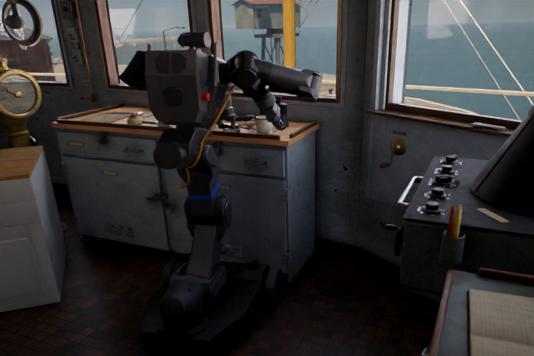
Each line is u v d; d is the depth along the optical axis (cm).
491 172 125.1
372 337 210.1
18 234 224.9
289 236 245.1
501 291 94.9
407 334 211.5
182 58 169.1
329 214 276.9
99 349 207.0
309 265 274.1
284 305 235.8
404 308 230.7
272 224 243.2
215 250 214.3
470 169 150.1
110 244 307.5
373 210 255.7
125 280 263.1
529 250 106.0
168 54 170.2
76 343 211.4
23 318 230.8
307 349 203.5
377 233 257.7
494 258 109.9
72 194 296.3
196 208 209.3
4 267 228.5
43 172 258.1
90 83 341.4
